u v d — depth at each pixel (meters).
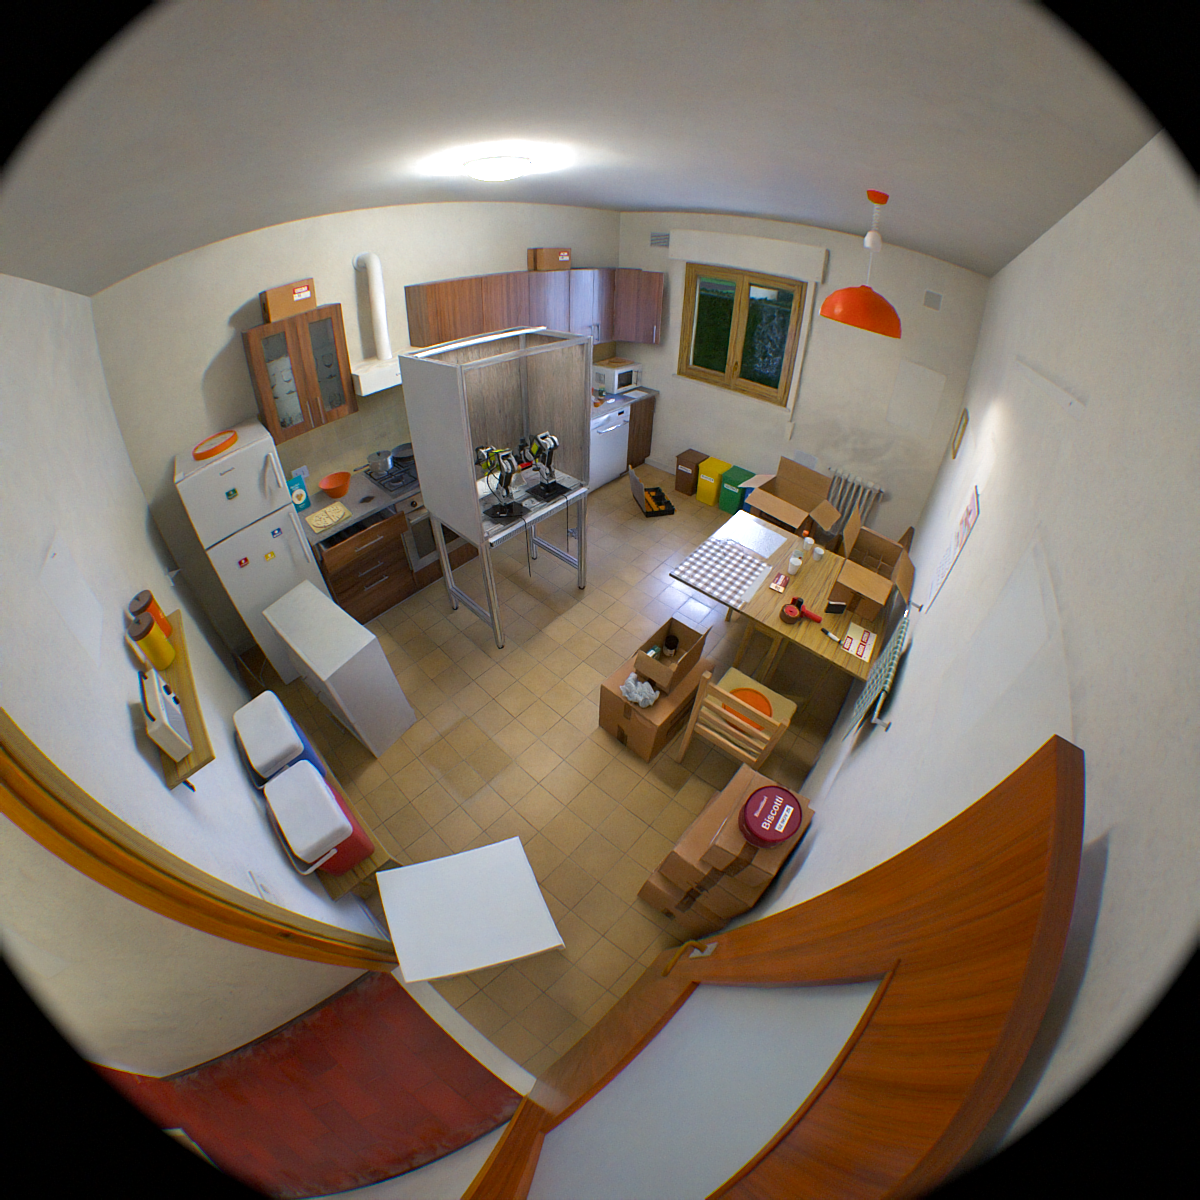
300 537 2.203
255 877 0.811
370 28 0.249
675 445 4.744
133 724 0.674
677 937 1.566
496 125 0.915
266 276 1.819
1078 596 0.358
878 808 0.799
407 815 1.999
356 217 2.039
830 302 1.471
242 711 1.539
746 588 2.359
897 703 1.206
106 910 0.281
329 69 0.336
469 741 2.396
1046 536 0.532
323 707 2.466
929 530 2.282
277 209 1.320
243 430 1.990
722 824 1.273
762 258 3.013
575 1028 1.201
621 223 3.718
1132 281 0.191
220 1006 0.560
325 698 2.147
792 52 0.350
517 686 2.722
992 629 0.670
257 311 1.895
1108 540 0.304
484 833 1.971
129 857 0.349
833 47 0.288
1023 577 0.594
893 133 0.548
